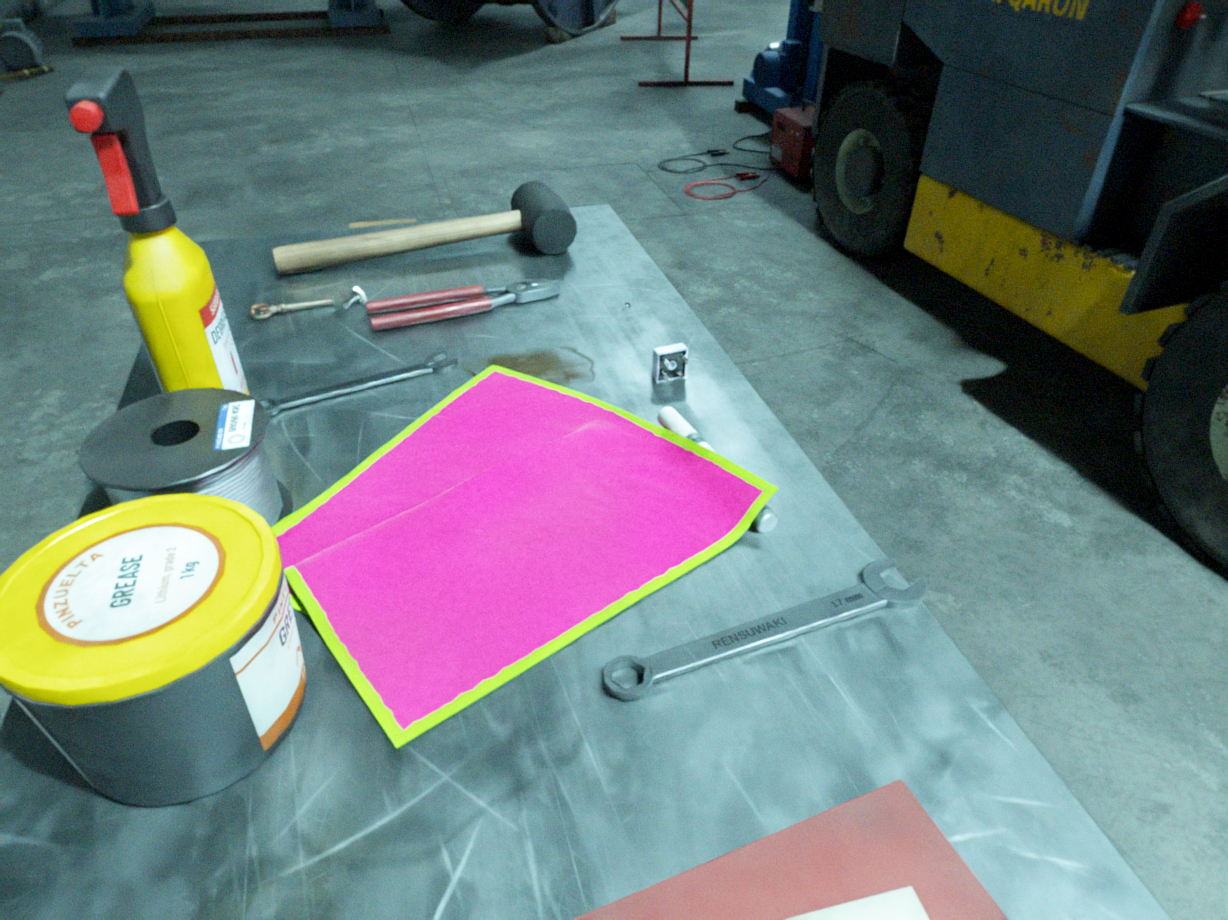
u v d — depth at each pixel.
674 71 5.392
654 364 0.698
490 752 0.415
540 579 0.510
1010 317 2.593
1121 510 1.839
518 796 0.396
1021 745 0.421
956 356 2.392
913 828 0.366
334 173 3.676
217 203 3.360
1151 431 1.745
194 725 0.361
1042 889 0.362
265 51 5.814
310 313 0.801
